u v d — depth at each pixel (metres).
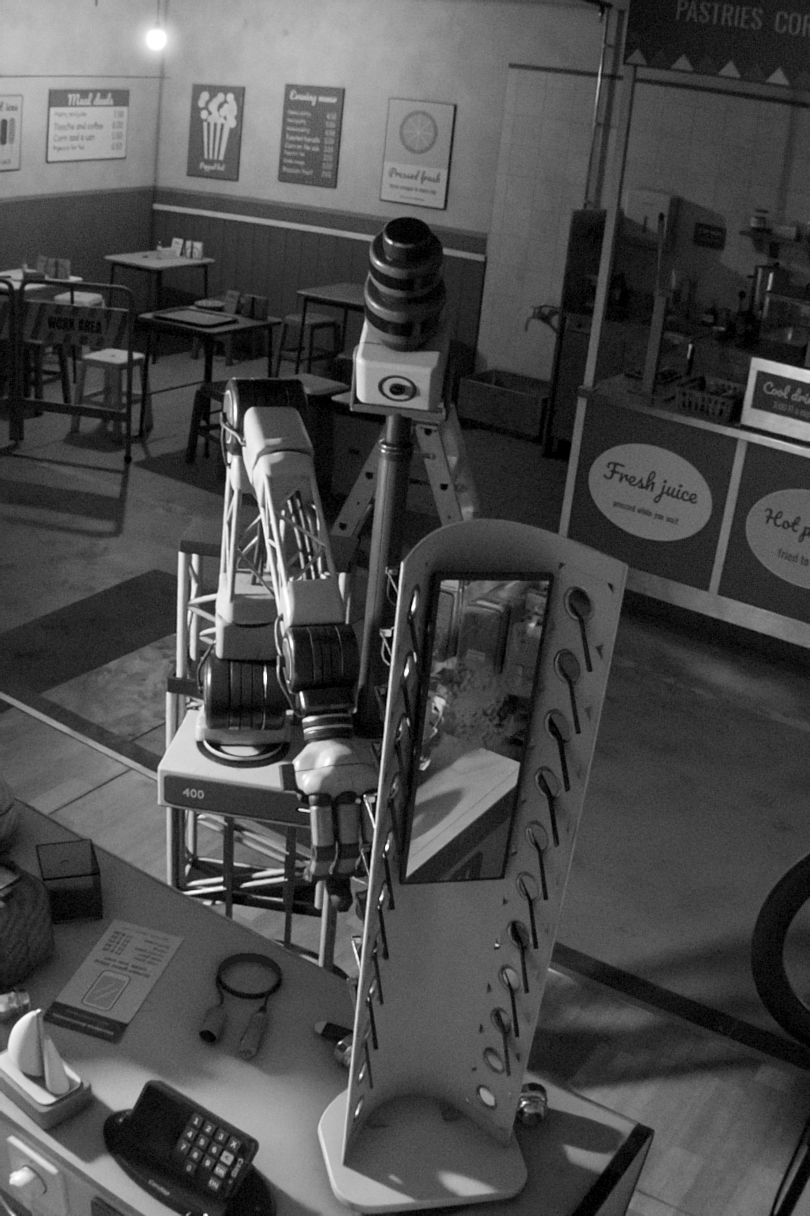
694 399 4.864
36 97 7.874
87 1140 1.204
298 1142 1.239
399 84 7.734
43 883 1.416
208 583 5.153
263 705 1.994
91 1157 1.183
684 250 7.051
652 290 7.249
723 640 5.100
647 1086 2.721
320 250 8.488
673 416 4.873
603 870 3.526
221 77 8.495
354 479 6.136
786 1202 1.131
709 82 6.617
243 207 8.754
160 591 5.034
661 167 6.956
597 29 6.874
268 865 3.410
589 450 5.166
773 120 6.484
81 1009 1.387
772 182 6.614
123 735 3.971
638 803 3.878
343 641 1.456
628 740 4.250
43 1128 1.206
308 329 8.153
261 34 8.188
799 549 4.771
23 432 6.619
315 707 1.441
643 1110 2.648
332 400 6.030
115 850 3.394
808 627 4.838
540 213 7.492
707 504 4.939
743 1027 2.924
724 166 6.740
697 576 5.063
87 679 4.291
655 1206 2.381
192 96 8.678
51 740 3.893
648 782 4.001
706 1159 2.510
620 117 4.614
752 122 6.556
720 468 4.859
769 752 4.249
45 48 7.773
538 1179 1.216
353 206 8.237
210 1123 1.155
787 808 3.912
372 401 1.877
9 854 1.651
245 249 8.849
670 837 3.710
